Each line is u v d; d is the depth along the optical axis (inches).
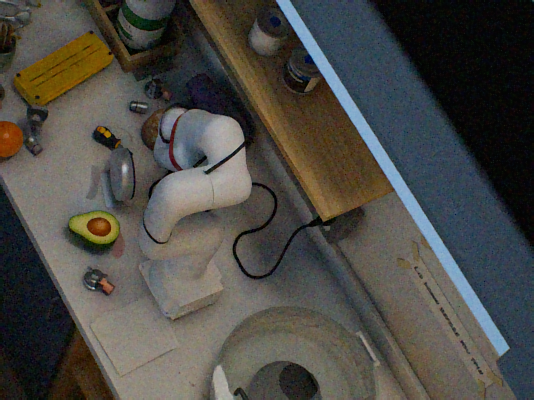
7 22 116.90
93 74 116.67
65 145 113.50
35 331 123.80
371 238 108.50
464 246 21.23
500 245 20.39
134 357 106.62
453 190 20.93
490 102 20.82
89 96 116.27
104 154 114.14
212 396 102.30
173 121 101.55
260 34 100.00
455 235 21.34
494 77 21.07
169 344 107.94
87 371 122.45
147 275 109.96
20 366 133.33
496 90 20.96
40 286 117.04
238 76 100.72
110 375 105.51
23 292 122.45
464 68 20.98
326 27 22.37
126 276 109.67
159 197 93.85
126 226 111.69
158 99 118.07
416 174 21.66
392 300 109.25
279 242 115.02
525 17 21.81
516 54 21.40
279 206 116.61
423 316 105.99
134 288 109.39
